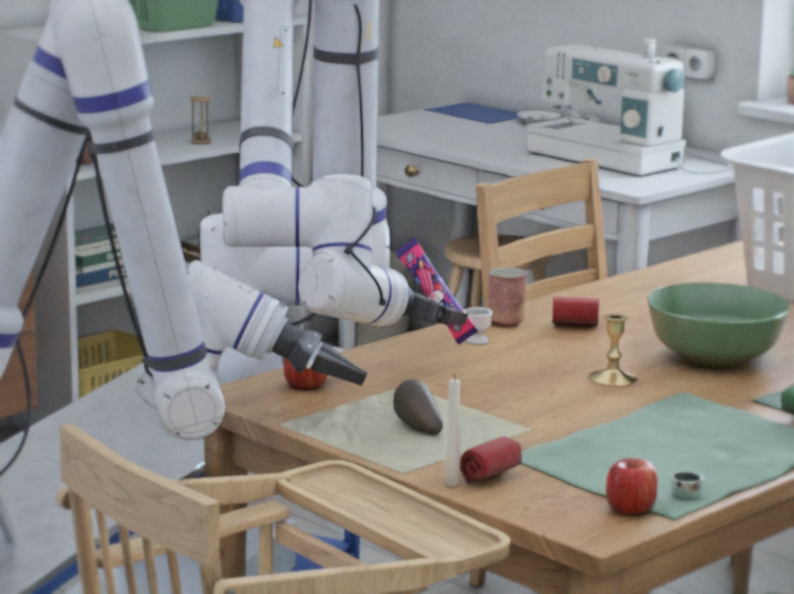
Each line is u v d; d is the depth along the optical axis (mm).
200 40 5485
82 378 5128
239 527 2834
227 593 2410
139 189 2900
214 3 5147
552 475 2966
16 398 4795
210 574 2427
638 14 5326
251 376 3390
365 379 3385
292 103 3432
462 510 2862
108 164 2893
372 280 3294
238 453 3282
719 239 5270
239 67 5587
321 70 3643
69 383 5077
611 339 3388
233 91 5607
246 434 3192
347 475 2973
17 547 2993
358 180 3308
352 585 2540
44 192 3005
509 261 4222
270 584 2451
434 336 3627
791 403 3197
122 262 5138
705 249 5309
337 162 3683
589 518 2815
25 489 3216
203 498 2410
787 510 3064
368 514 2830
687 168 5029
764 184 3841
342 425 3162
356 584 2544
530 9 5597
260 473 3250
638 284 3987
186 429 2990
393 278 3338
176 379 2983
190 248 5450
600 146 4981
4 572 2906
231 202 3284
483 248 4162
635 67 4895
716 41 5159
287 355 3135
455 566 2653
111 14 2824
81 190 5309
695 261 4164
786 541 4656
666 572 2868
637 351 3563
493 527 2822
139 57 2863
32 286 4758
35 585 2886
